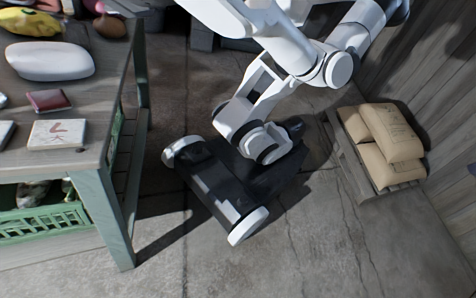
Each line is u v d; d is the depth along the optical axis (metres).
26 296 0.694
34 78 0.432
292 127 1.284
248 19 0.264
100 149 0.416
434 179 1.946
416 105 2.116
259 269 1.032
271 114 1.753
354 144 1.823
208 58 1.840
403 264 1.417
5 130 0.360
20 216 0.559
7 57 0.421
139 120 1.055
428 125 2.010
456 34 1.822
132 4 0.305
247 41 2.082
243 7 0.257
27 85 0.429
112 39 0.597
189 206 1.066
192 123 1.370
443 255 1.628
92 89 0.483
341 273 1.196
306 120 1.909
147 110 1.107
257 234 1.127
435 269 1.510
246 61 2.064
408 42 2.210
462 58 1.779
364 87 2.724
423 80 2.061
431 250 1.605
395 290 1.277
